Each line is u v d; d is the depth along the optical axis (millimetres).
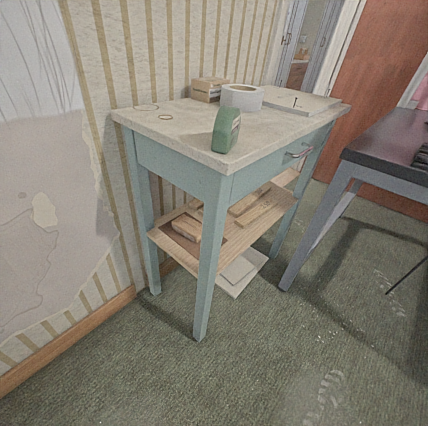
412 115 1050
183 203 1001
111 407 748
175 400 773
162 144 501
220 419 742
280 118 589
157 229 803
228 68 804
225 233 810
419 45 1321
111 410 742
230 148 397
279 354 909
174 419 735
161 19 555
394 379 866
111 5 468
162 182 836
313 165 909
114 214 740
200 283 668
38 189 534
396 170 599
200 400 778
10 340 679
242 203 931
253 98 599
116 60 525
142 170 642
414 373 887
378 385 847
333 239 1470
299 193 1005
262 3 775
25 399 748
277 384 829
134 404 757
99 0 450
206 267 600
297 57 3774
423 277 1271
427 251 1440
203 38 669
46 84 451
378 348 953
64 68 460
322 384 838
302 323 1016
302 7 3016
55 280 695
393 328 1026
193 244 752
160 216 925
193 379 824
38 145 492
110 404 753
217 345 920
